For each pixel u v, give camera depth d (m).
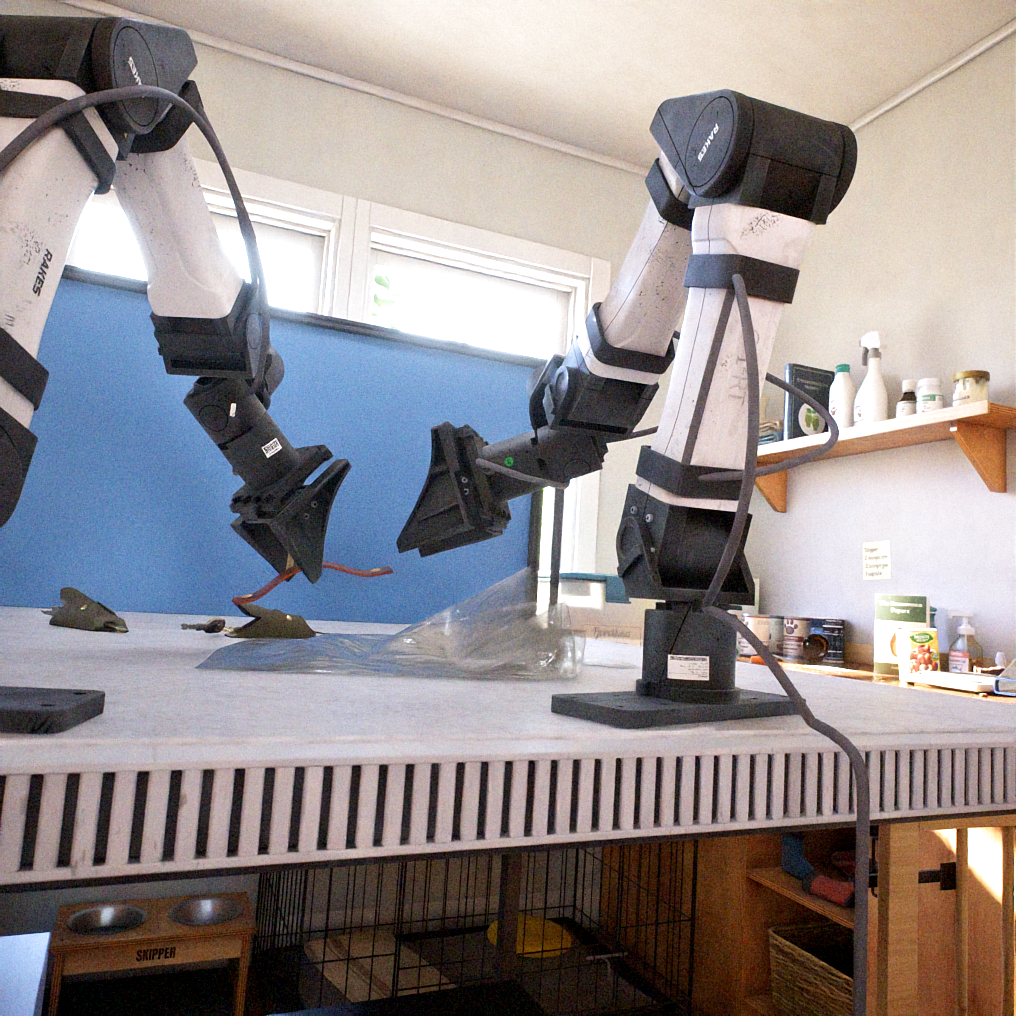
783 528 2.505
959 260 2.032
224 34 2.185
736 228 0.514
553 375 0.805
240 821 0.349
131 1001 1.850
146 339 1.435
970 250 2.006
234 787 0.349
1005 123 1.954
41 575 1.344
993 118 1.985
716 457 0.552
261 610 0.994
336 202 2.292
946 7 1.923
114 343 1.413
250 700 0.491
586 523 2.533
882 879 0.951
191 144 2.163
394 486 1.603
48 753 0.334
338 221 2.306
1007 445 1.868
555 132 2.547
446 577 1.635
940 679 1.518
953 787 0.528
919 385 1.955
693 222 0.553
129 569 1.399
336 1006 1.446
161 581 1.418
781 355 2.591
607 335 0.676
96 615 0.944
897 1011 0.932
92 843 0.323
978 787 0.538
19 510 1.337
